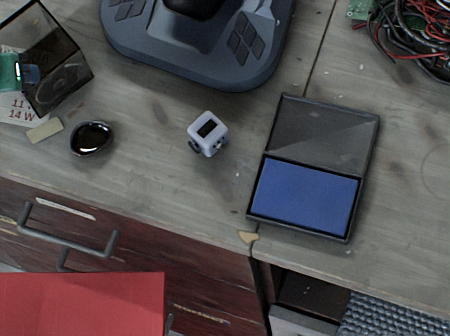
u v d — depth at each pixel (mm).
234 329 1691
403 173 1146
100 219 1252
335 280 1128
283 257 1128
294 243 1132
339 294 1462
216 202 1153
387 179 1145
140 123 1188
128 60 1212
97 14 1233
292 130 1168
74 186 1171
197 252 1239
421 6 1149
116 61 1213
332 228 1119
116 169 1173
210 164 1166
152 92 1198
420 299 1103
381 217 1133
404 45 1176
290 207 1130
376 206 1137
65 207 1252
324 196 1130
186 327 1857
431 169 1145
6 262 2036
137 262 1432
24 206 1299
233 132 1176
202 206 1153
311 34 1204
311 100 1171
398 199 1137
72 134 1173
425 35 1166
